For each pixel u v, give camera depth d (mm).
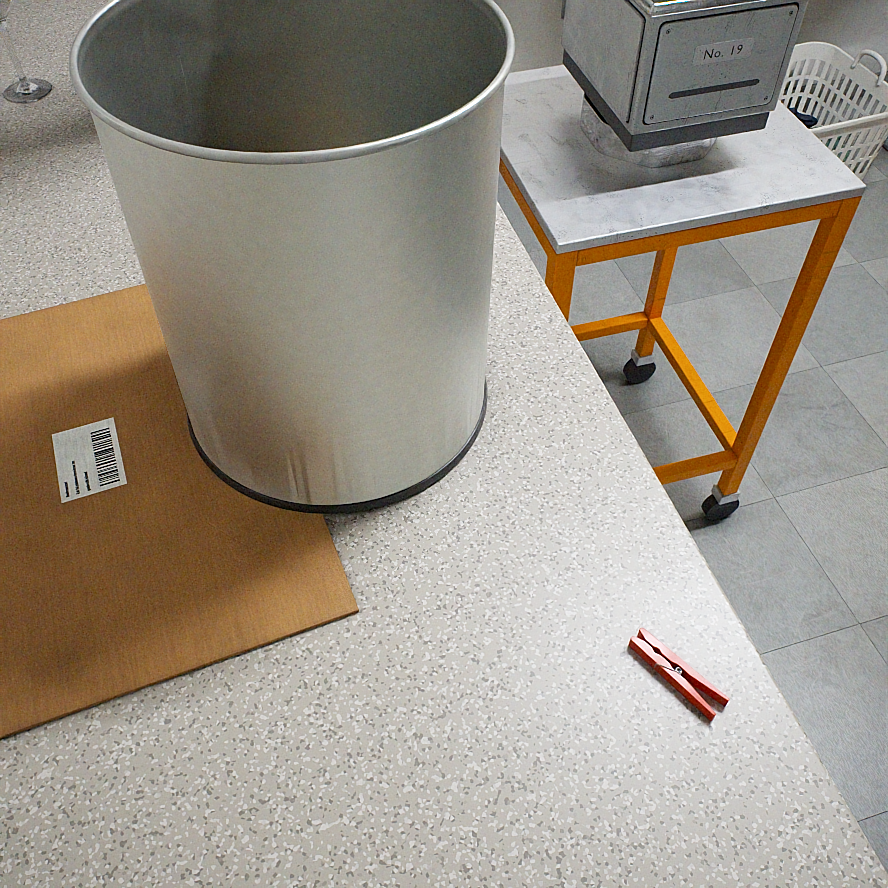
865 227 2343
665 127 1088
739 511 1755
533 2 2234
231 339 539
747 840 515
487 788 536
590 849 513
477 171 509
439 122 450
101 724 564
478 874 505
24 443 712
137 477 688
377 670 586
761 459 1840
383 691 577
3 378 759
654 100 1050
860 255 2268
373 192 461
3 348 783
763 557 1686
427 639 600
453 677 583
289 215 460
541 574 632
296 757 549
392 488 663
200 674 586
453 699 573
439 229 508
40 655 592
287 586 624
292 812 528
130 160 469
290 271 488
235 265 490
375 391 576
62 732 561
